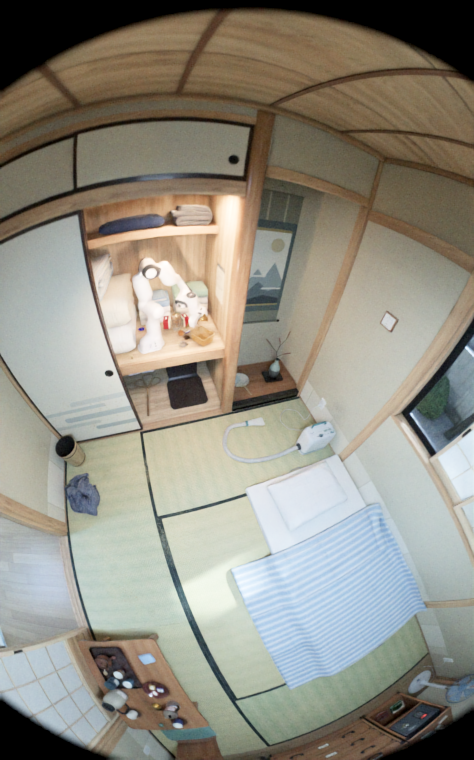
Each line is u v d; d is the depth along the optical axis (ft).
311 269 6.133
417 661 1.854
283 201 4.412
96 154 1.445
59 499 4.550
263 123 1.736
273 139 2.053
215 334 6.225
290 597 3.795
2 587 2.141
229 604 3.892
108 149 1.466
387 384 4.650
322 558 4.478
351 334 5.418
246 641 3.205
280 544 4.864
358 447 5.940
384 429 4.937
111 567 3.989
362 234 3.964
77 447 5.313
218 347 5.856
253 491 5.762
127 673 1.578
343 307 5.423
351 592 3.888
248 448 6.889
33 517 3.084
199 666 2.546
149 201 4.218
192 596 3.924
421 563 3.604
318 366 7.090
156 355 5.407
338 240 4.746
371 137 1.640
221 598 3.982
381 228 3.469
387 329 4.244
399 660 2.143
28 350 3.299
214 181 2.497
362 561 4.382
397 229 3.075
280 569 4.247
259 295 6.633
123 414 5.944
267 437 7.222
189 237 5.499
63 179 1.539
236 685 2.188
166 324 6.019
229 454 6.553
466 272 2.187
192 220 4.218
